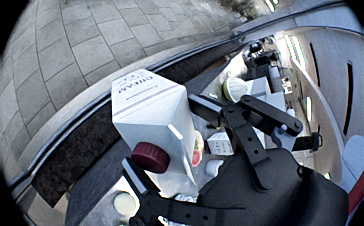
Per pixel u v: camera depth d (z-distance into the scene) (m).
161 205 0.060
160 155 0.084
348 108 0.725
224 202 0.054
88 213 0.162
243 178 0.060
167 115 0.094
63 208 0.419
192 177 0.090
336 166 0.969
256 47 1.724
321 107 2.221
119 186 0.245
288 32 3.916
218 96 0.628
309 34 1.671
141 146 0.085
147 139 0.085
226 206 0.053
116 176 0.273
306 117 5.788
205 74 1.012
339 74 0.904
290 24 2.136
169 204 0.059
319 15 0.602
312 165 3.416
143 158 0.081
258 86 0.727
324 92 2.013
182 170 0.104
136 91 0.123
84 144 0.544
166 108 0.096
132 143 0.095
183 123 0.097
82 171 0.494
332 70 1.172
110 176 0.296
